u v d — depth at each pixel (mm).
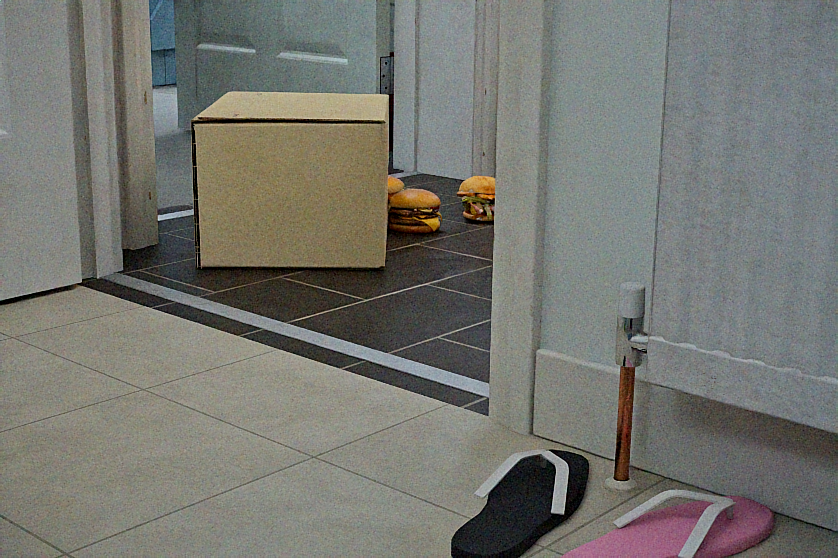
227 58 3408
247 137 1997
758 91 1010
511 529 1103
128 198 2163
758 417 1162
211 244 2042
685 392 1111
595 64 1228
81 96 1918
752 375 1061
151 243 2219
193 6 3488
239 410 1420
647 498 1201
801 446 1138
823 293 1004
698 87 1048
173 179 2871
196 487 1213
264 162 2009
